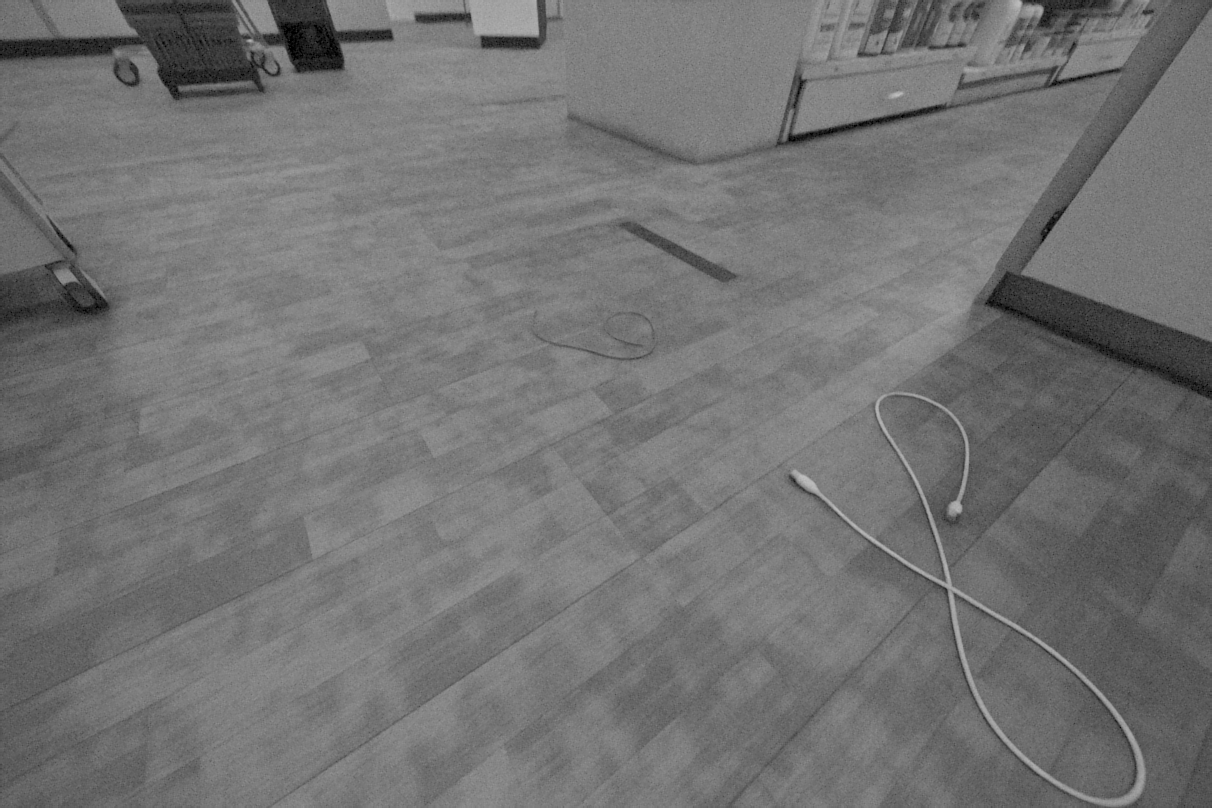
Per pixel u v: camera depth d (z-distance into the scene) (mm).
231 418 613
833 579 456
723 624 423
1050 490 539
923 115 2064
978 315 822
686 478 547
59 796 330
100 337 747
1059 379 691
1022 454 580
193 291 858
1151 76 585
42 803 327
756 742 358
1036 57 2384
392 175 1369
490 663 397
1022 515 513
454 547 478
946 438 599
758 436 598
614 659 400
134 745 353
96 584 445
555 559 469
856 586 451
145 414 617
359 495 524
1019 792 337
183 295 847
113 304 821
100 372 681
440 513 508
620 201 1227
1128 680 392
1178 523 507
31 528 489
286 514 505
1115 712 371
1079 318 768
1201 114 554
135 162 1439
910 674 394
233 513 505
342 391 655
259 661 397
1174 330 653
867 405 644
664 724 366
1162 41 568
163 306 818
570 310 821
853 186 1336
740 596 442
